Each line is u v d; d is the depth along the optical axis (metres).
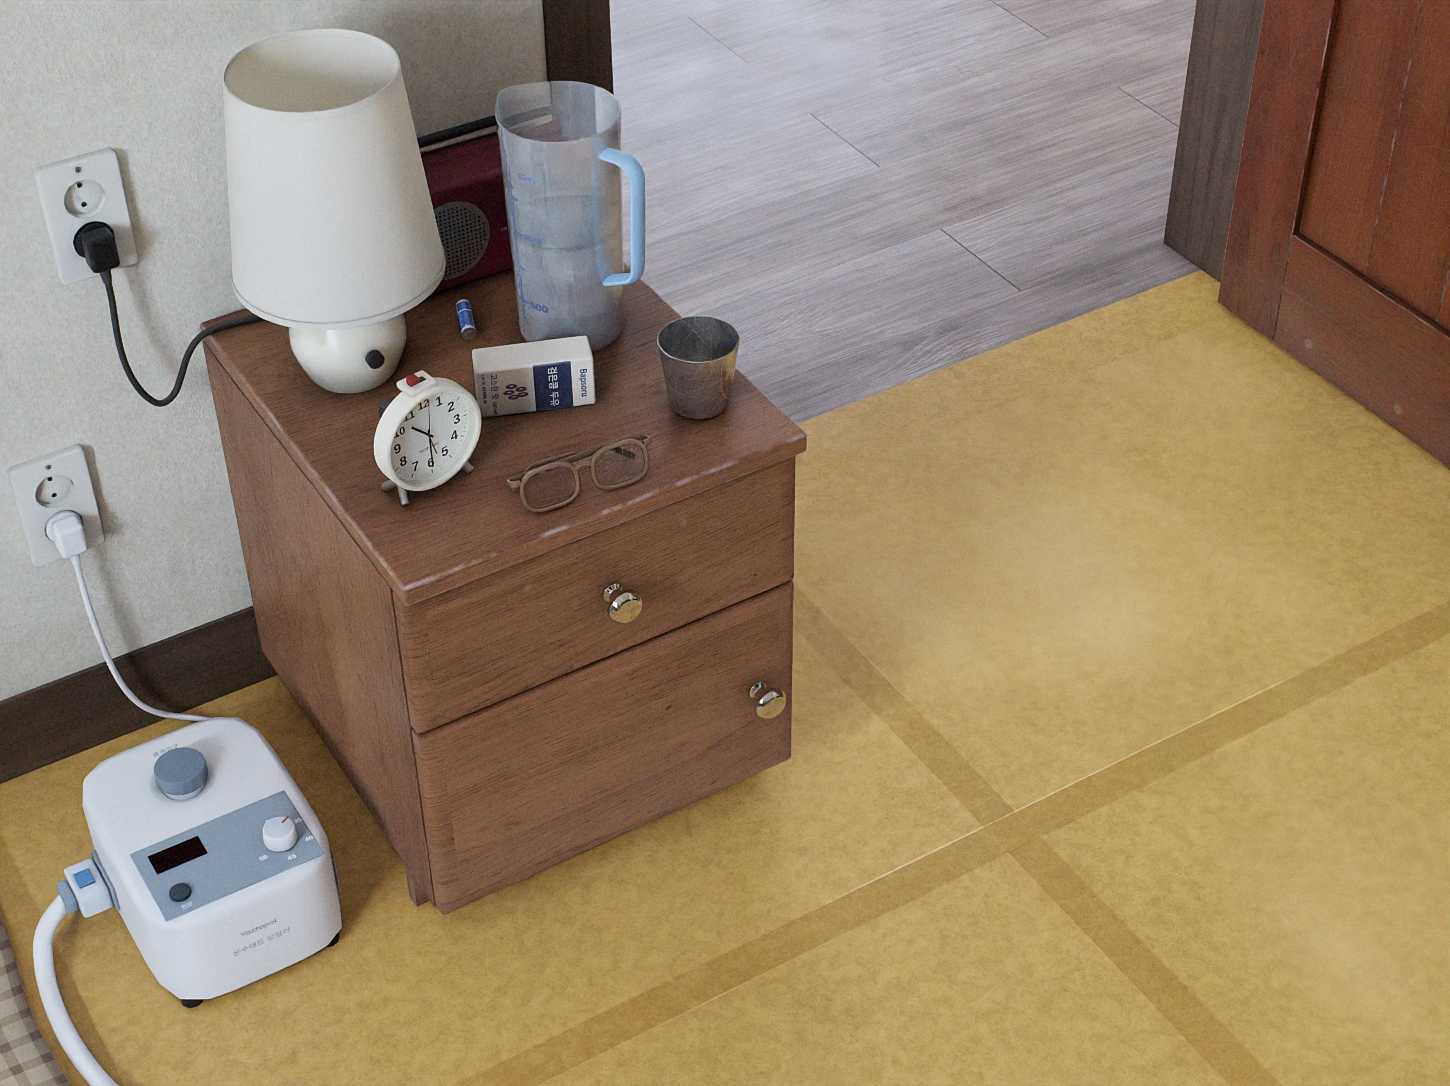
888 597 2.559
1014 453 2.762
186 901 2.048
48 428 2.139
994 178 3.262
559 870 2.246
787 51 3.565
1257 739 2.380
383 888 2.230
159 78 1.998
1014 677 2.456
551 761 2.087
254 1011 2.114
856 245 3.127
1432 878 2.229
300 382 2.071
